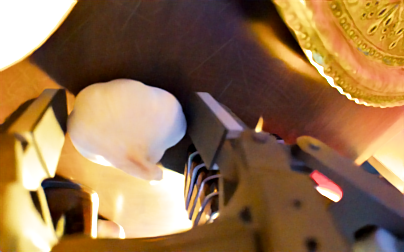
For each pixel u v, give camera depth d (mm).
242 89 118
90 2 65
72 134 70
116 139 68
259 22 88
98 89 71
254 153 54
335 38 85
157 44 86
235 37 92
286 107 140
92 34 74
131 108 68
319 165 56
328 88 136
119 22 74
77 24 69
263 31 93
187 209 155
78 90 91
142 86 76
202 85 109
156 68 94
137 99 70
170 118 77
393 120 219
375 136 240
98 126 67
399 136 619
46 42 70
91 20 70
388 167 655
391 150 642
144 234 310
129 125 68
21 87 81
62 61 78
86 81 89
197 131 86
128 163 70
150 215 237
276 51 103
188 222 299
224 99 120
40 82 82
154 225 276
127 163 70
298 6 68
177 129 84
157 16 76
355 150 253
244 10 82
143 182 168
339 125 182
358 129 204
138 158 70
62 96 71
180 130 88
